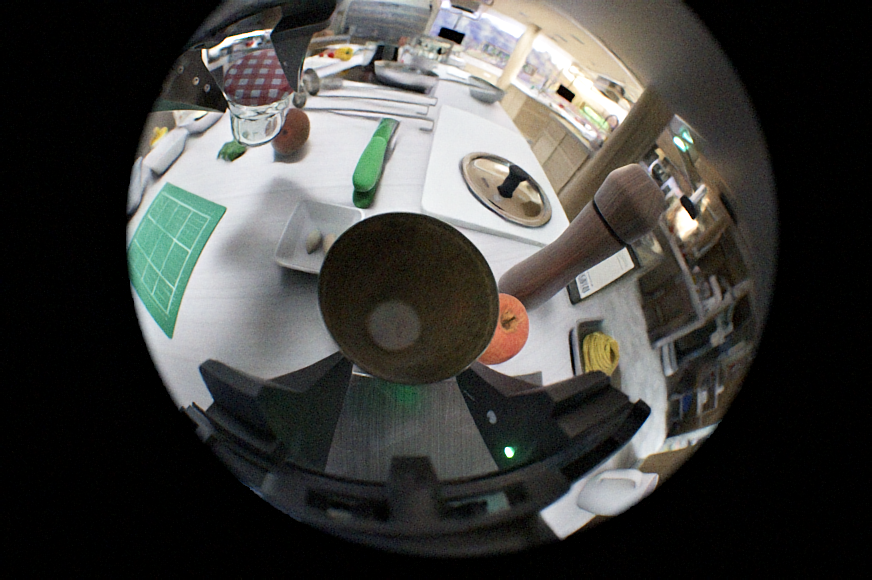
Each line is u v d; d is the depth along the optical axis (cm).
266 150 20.8
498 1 196.2
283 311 12.3
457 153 34.7
